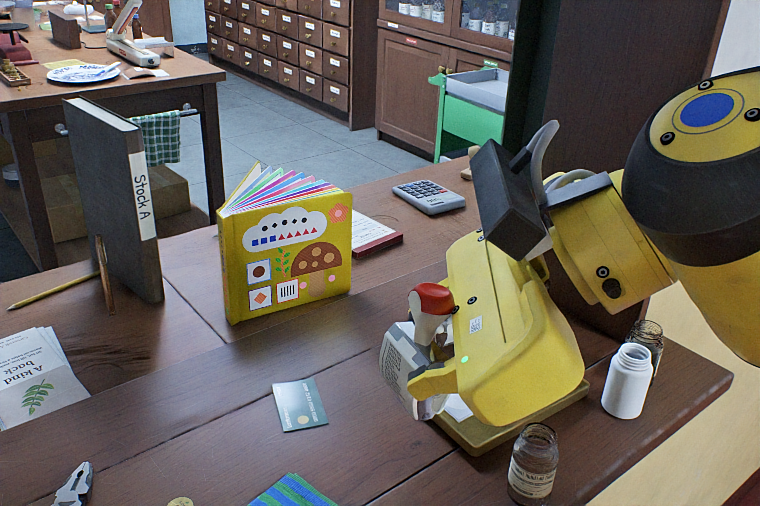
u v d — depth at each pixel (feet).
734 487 5.975
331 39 15.003
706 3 2.420
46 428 2.512
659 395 2.807
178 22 20.979
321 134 15.212
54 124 7.835
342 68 14.973
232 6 18.178
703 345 3.865
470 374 1.406
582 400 2.762
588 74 2.882
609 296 1.415
